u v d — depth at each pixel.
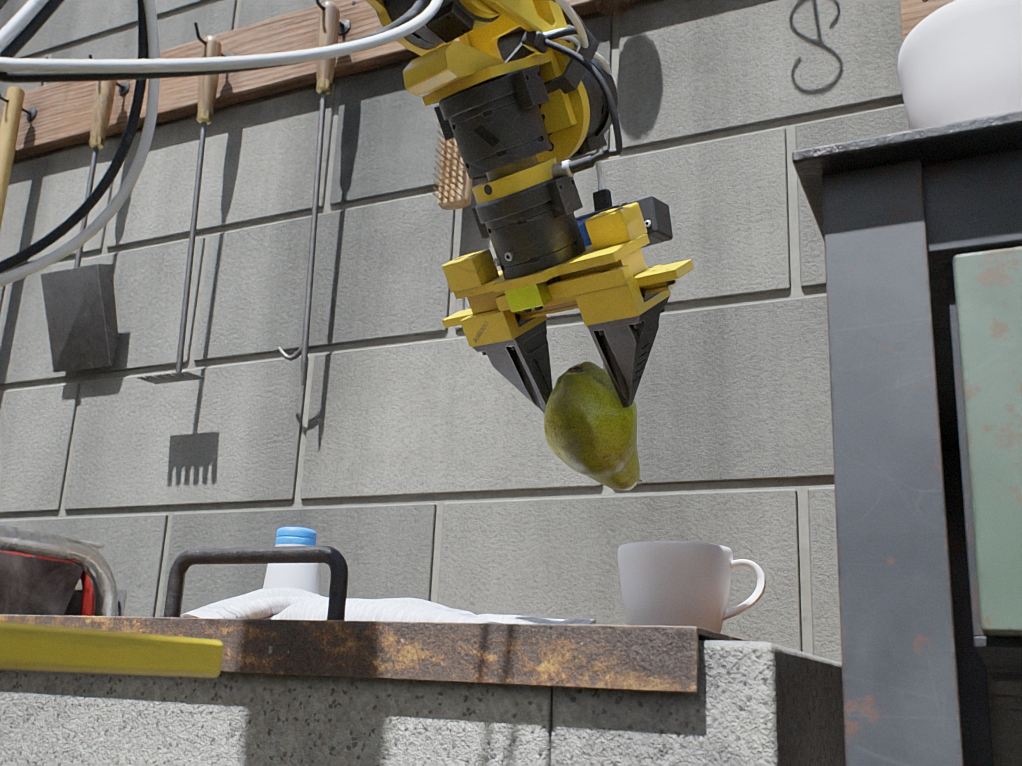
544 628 0.457
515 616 0.773
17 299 1.564
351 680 0.503
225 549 0.610
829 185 0.436
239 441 1.299
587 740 0.445
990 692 0.867
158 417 1.371
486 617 0.787
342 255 1.305
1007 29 0.439
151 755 0.544
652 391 1.072
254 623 0.526
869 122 1.045
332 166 1.359
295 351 1.304
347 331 1.269
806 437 0.990
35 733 0.583
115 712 0.562
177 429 1.350
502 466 1.126
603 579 1.042
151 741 0.546
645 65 1.181
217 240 1.410
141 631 0.557
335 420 1.241
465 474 1.143
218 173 1.444
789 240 1.055
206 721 0.534
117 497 1.365
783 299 1.041
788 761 0.430
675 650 0.429
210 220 1.426
